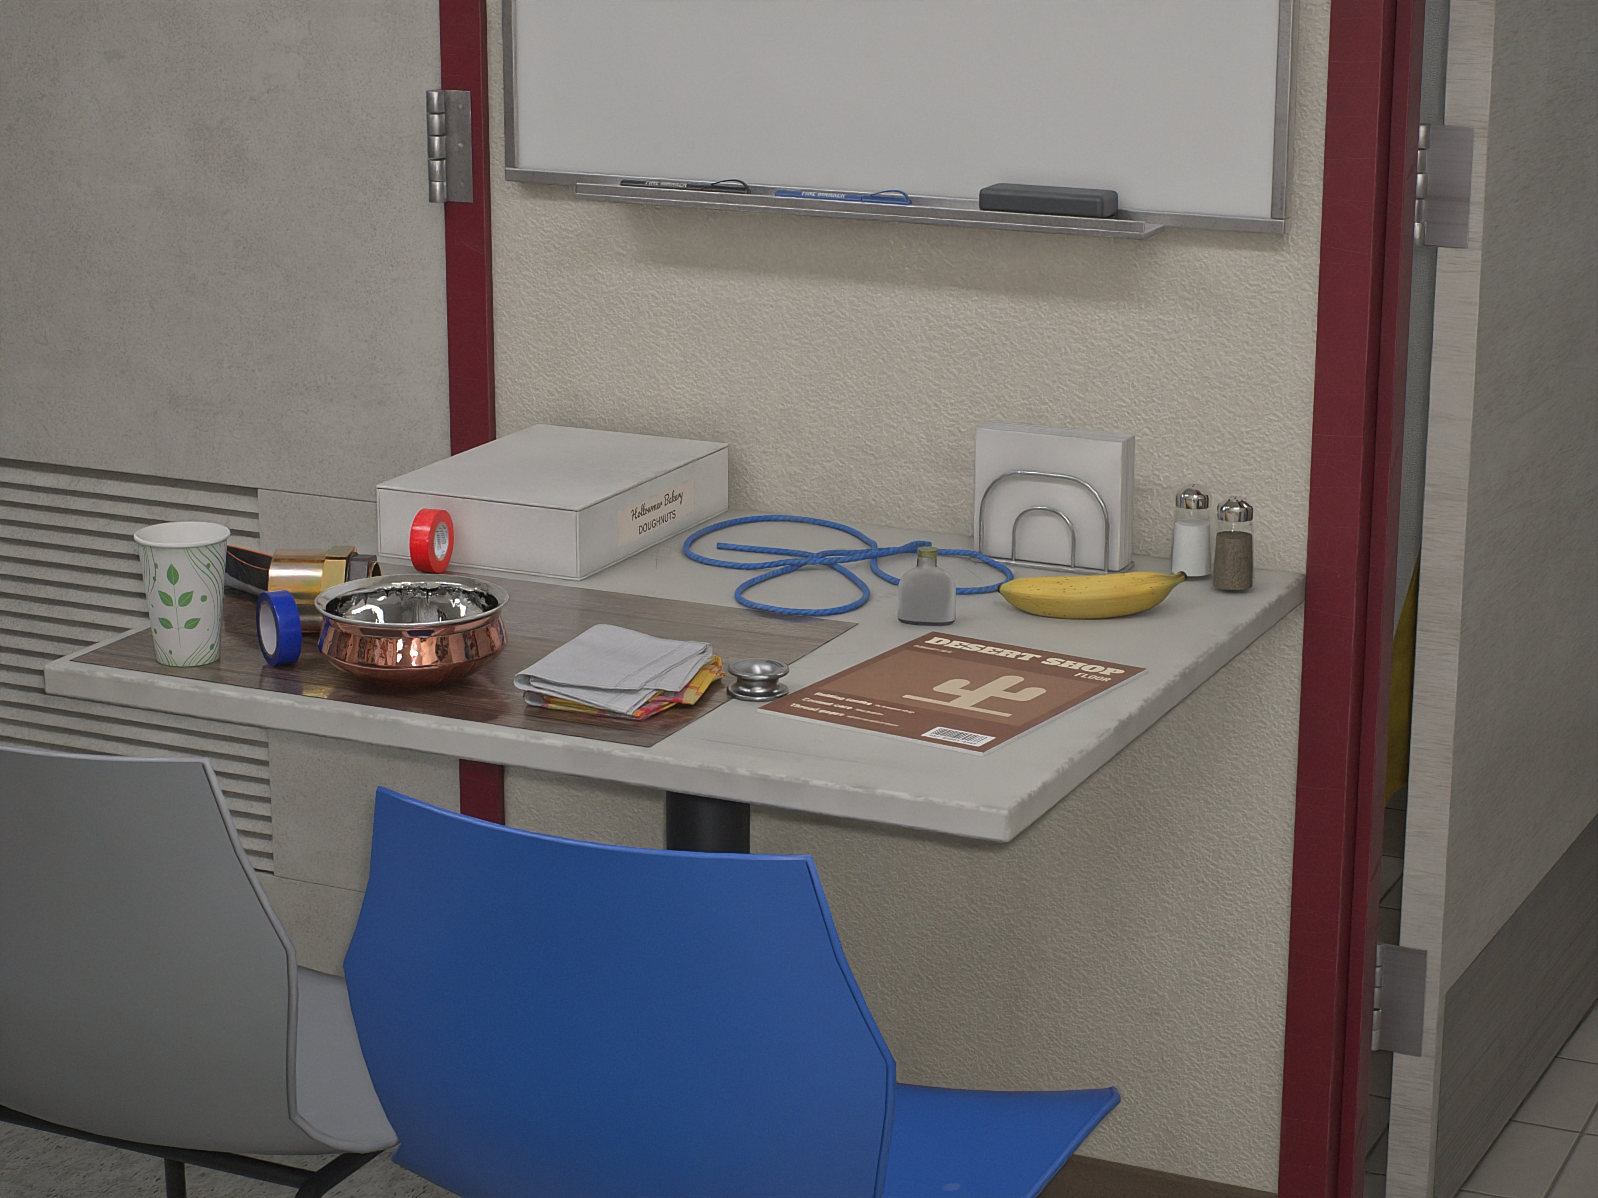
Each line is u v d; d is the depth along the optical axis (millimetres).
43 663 3715
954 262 3099
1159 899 3166
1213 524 3049
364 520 3466
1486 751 3267
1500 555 3221
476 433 3364
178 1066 2358
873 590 2952
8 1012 2401
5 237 3584
